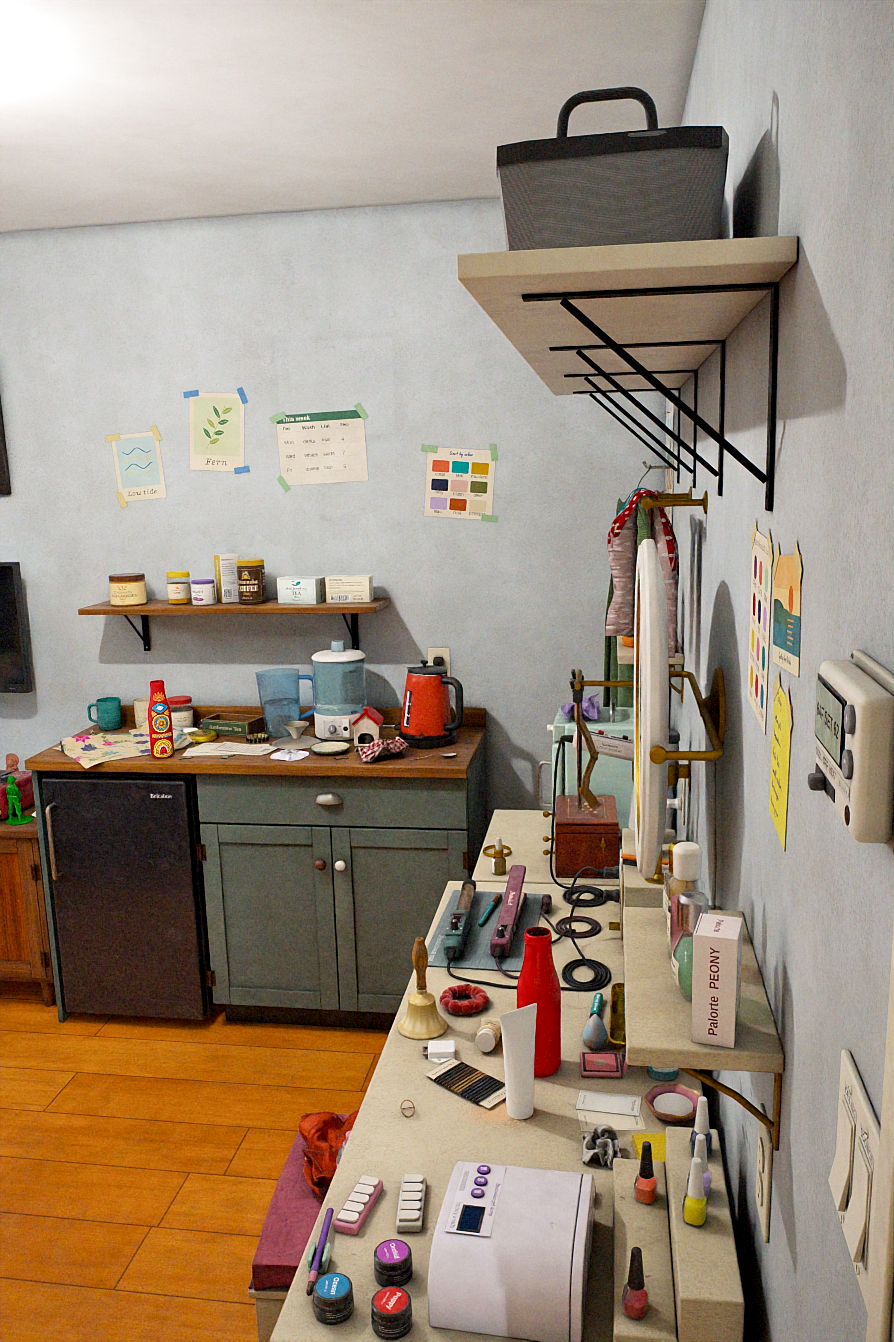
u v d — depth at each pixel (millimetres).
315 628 3425
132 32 1852
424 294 3172
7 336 3393
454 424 3233
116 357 3352
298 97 2206
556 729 2586
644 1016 1052
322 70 2060
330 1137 1906
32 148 2488
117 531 3463
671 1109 1495
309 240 3192
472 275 961
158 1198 2488
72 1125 2778
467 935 2092
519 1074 1487
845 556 736
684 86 2200
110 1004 3250
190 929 3157
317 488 3335
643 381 2248
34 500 3486
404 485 3292
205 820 3098
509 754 3407
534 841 2616
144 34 1862
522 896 2233
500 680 3365
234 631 3468
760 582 1146
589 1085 1580
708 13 1751
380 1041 3155
